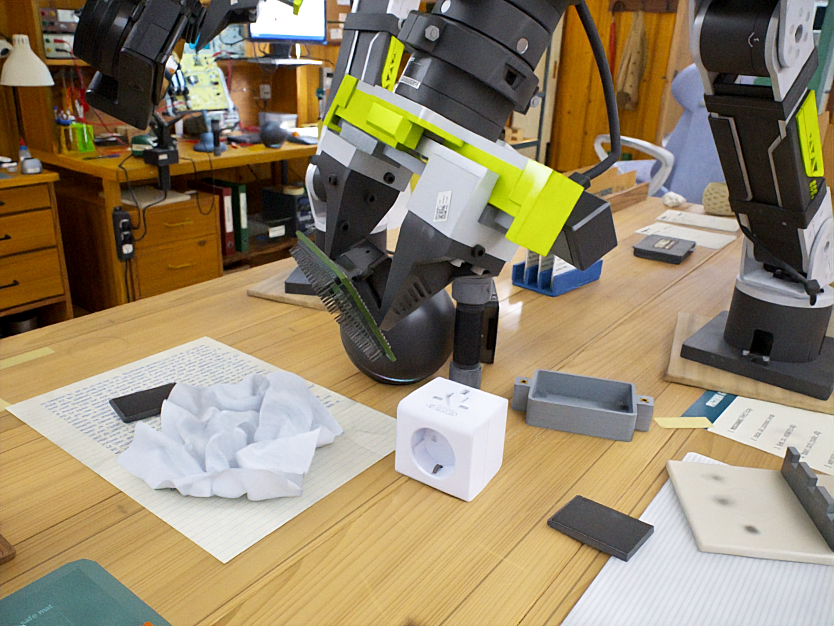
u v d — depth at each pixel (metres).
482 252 0.301
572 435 0.598
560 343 0.781
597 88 6.256
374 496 0.507
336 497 0.504
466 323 0.613
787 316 0.683
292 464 0.511
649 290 0.966
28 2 2.368
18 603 0.397
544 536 0.473
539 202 0.273
